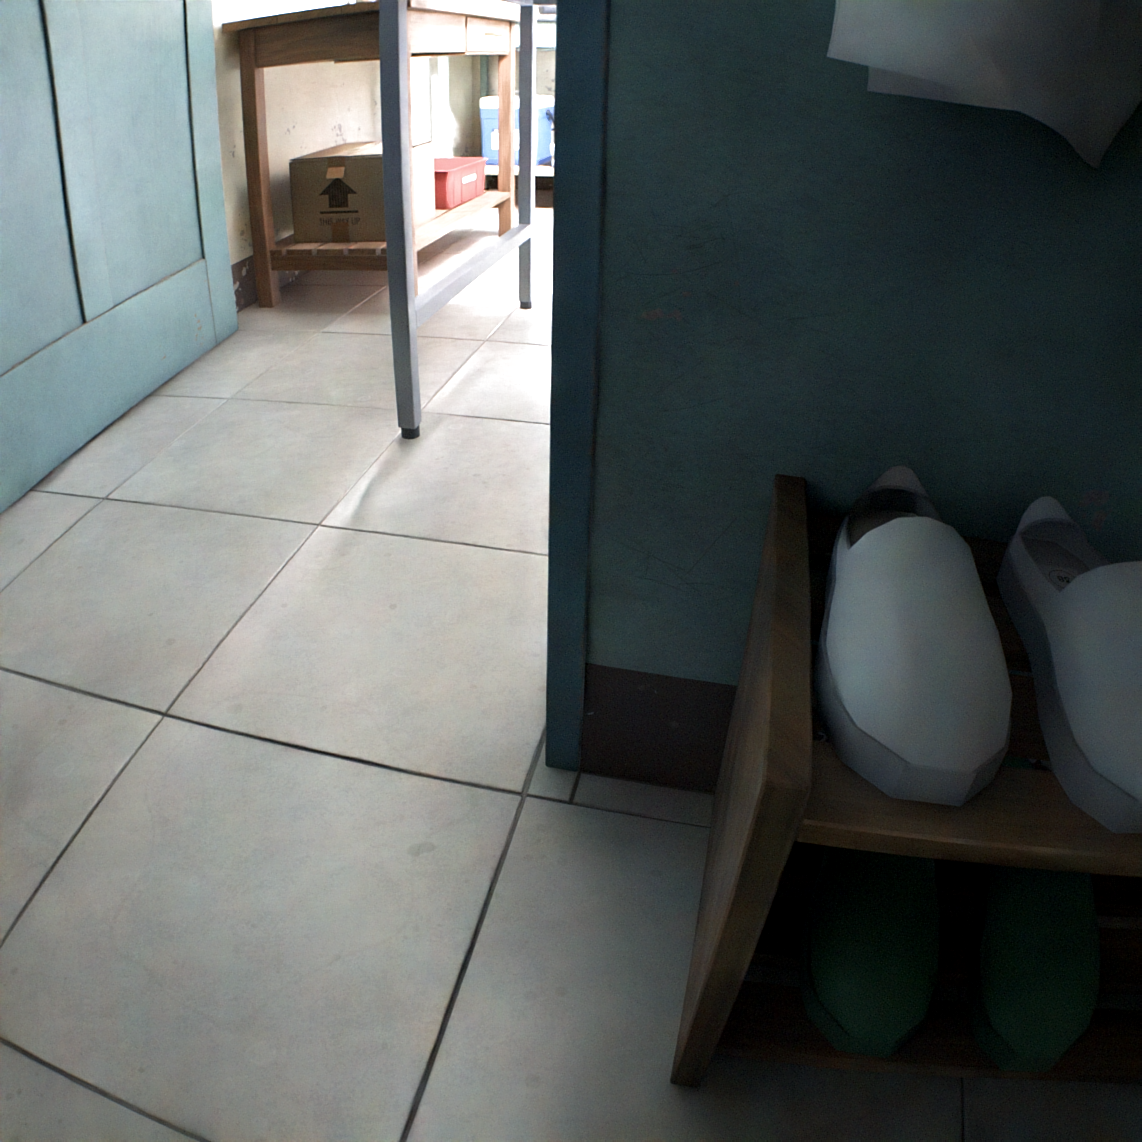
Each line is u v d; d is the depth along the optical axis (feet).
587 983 2.074
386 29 3.340
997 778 1.269
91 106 3.949
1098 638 1.255
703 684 2.370
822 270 1.661
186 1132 1.663
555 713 2.550
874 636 1.289
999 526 1.880
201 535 3.828
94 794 2.528
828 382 1.800
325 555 3.687
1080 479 1.753
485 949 2.156
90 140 4.011
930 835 1.182
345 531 3.849
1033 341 1.611
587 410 1.969
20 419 4.023
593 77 1.522
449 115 10.475
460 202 7.917
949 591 1.299
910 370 1.733
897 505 1.806
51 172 3.800
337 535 3.821
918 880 1.746
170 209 5.057
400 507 4.024
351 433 4.707
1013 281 1.552
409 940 2.171
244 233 6.597
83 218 4.164
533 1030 1.961
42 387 4.161
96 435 4.814
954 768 1.185
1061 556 1.677
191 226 5.361
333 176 6.244
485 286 7.201
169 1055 1.824
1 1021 1.815
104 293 4.547
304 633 3.241
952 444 1.801
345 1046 1.901
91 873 2.270
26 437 4.101
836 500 1.958
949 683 1.208
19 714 2.811
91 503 4.105
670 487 2.048
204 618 3.311
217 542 3.778
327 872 2.344
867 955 1.654
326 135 7.506
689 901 2.282
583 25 1.459
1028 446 1.749
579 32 1.469
